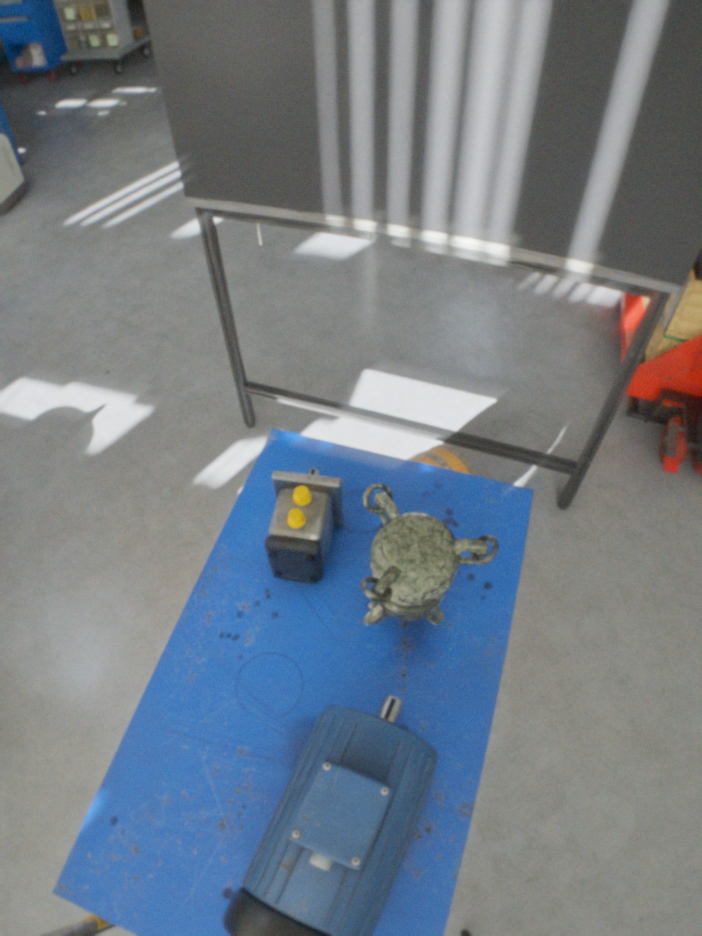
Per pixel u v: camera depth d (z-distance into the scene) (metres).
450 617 0.895
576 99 0.940
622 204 1.059
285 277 2.673
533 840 1.315
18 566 1.815
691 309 1.707
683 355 1.795
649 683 1.534
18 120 4.208
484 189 1.141
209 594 0.929
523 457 1.758
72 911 1.231
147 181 3.340
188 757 0.778
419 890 0.670
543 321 2.445
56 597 1.748
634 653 1.589
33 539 1.876
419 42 0.954
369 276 2.657
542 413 2.136
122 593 1.755
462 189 1.157
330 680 0.842
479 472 1.987
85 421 2.183
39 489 1.998
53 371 2.360
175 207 3.121
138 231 2.988
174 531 1.883
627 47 0.844
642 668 1.561
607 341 2.366
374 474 1.060
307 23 0.985
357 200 1.260
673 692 1.513
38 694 1.564
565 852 1.293
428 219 1.240
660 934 1.162
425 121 1.070
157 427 2.151
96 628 1.687
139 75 4.639
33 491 1.994
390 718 0.703
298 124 1.158
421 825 0.719
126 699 1.559
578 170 1.040
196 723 0.807
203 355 2.375
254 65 1.081
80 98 4.390
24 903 1.237
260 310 2.534
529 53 0.908
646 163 0.981
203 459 2.055
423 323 2.450
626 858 1.271
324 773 0.573
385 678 0.842
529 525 1.857
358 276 2.660
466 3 0.877
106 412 2.206
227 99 1.158
